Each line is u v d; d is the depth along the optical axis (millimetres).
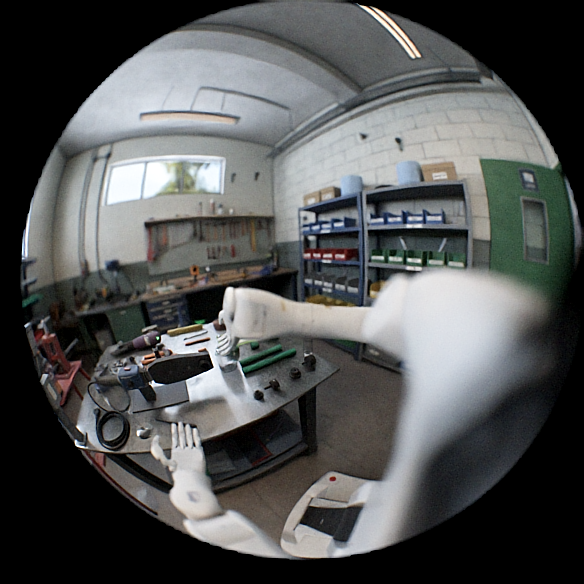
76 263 936
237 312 327
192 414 332
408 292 148
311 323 358
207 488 88
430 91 639
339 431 913
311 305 386
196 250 2391
